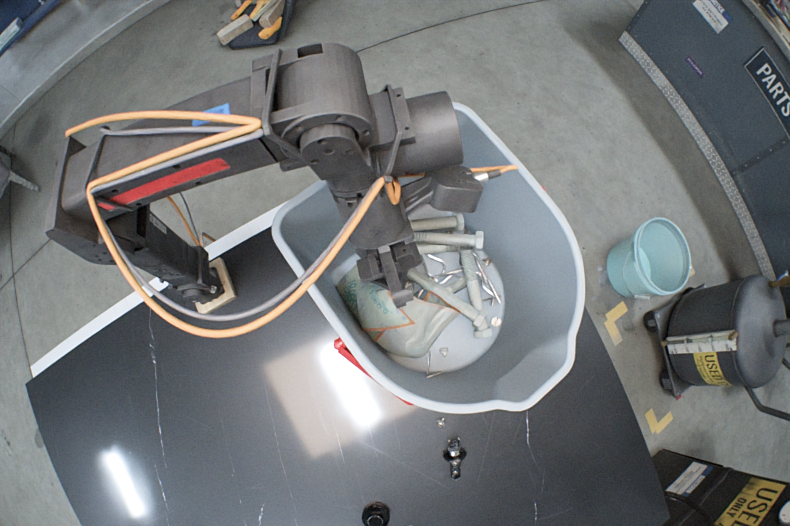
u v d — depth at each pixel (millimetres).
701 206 1576
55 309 1399
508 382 445
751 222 1479
